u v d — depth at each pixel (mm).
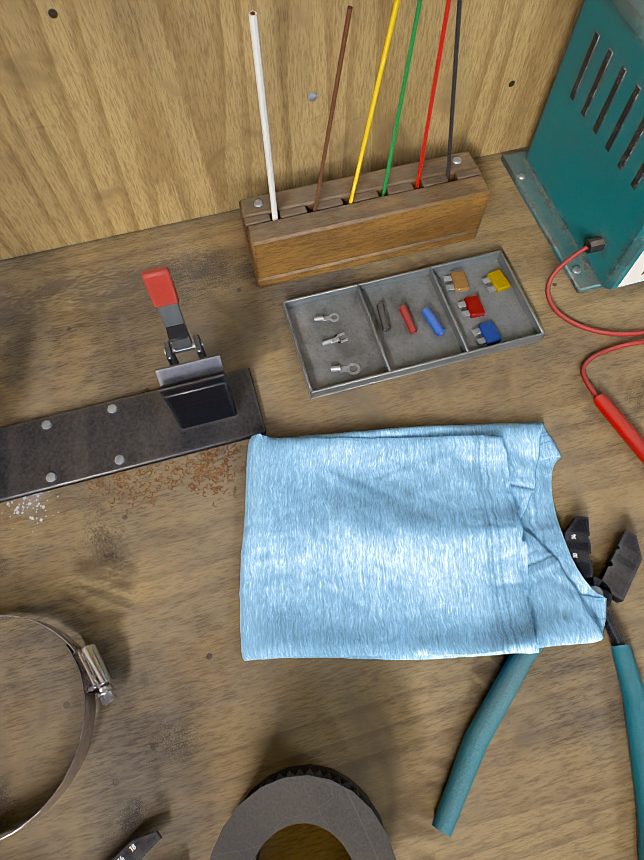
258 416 438
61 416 440
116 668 370
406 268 501
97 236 508
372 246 483
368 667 368
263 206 459
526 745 349
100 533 407
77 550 402
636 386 450
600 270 474
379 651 359
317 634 365
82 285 497
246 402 443
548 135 496
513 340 456
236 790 341
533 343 468
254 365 462
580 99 446
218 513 412
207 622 381
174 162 464
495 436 416
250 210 458
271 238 446
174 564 397
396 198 461
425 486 406
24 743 353
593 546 399
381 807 337
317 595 379
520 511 404
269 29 393
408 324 468
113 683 366
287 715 357
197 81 411
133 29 370
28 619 365
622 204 430
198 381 380
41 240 496
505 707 347
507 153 558
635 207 418
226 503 415
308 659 371
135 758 349
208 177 485
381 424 439
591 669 366
